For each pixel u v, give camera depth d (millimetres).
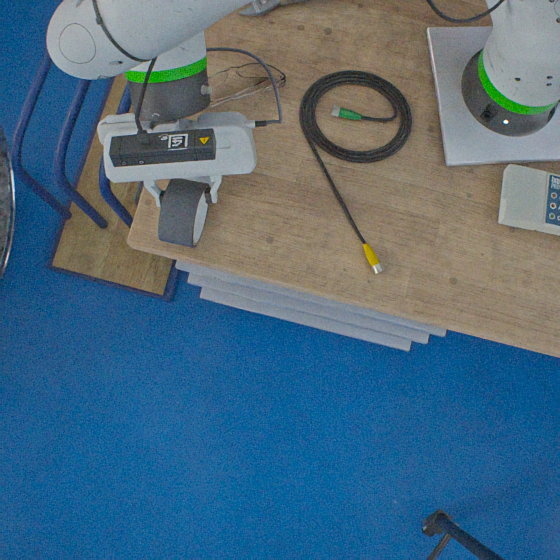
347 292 1023
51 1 2089
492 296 1022
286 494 1842
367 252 1019
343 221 1041
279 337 1912
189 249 1033
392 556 1813
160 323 1918
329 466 1854
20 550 1810
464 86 1047
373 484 1846
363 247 1034
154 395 1885
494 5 844
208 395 1886
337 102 1073
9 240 1936
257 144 1061
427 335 1346
